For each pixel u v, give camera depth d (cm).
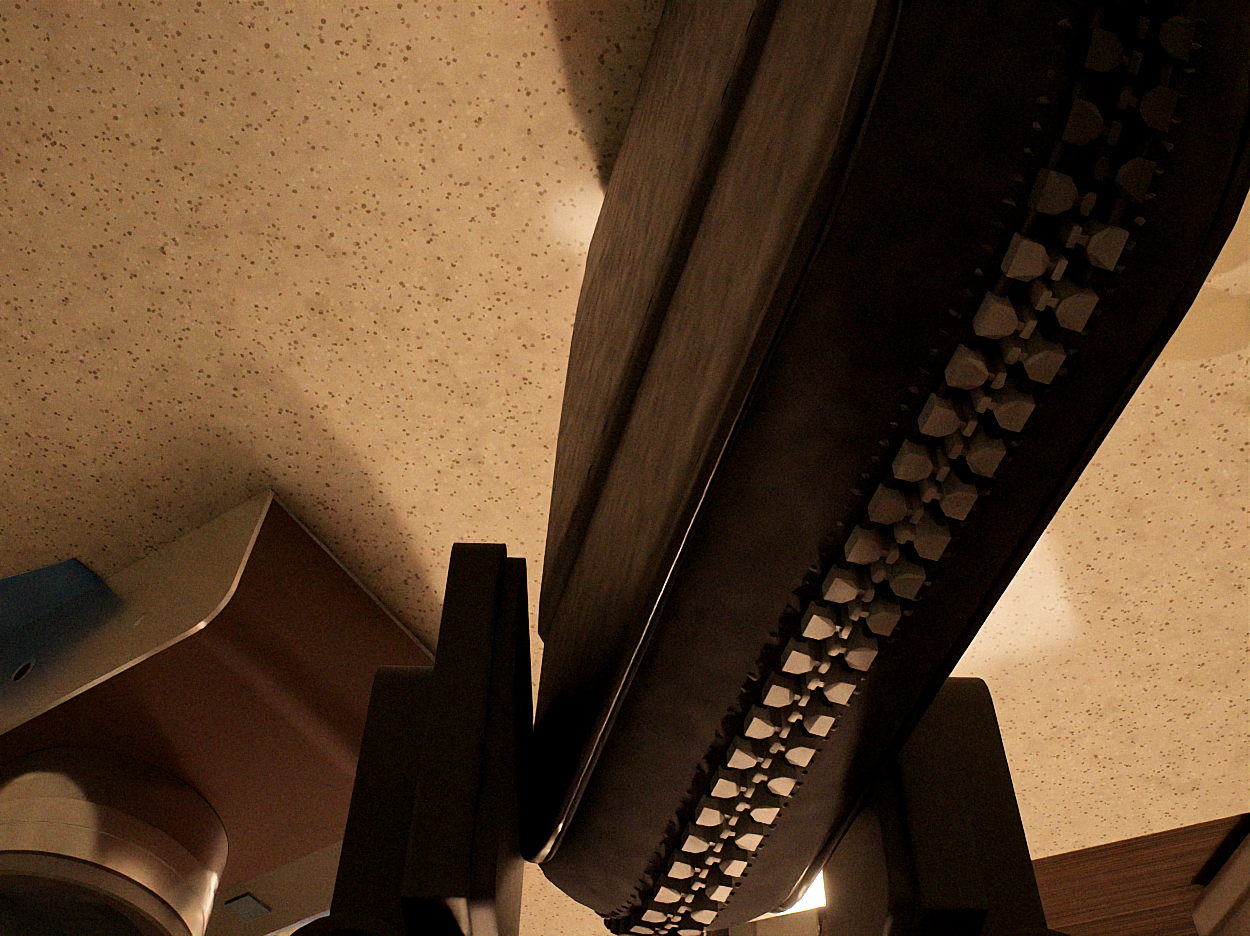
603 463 14.7
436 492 29.5
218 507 30.1
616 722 10.9
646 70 21.3
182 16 23.1
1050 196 7.5
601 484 14.8
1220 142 7.8
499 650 12.1
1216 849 179.2
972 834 10.6
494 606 12.3
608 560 12.8
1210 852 179.7
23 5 23.1
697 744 10.6
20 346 27.6
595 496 14.9
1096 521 29.2
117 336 27.3
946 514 8.8
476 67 23.5
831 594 9.3
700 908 11.7
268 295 26.6
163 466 29.4
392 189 25.0
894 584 9.2
